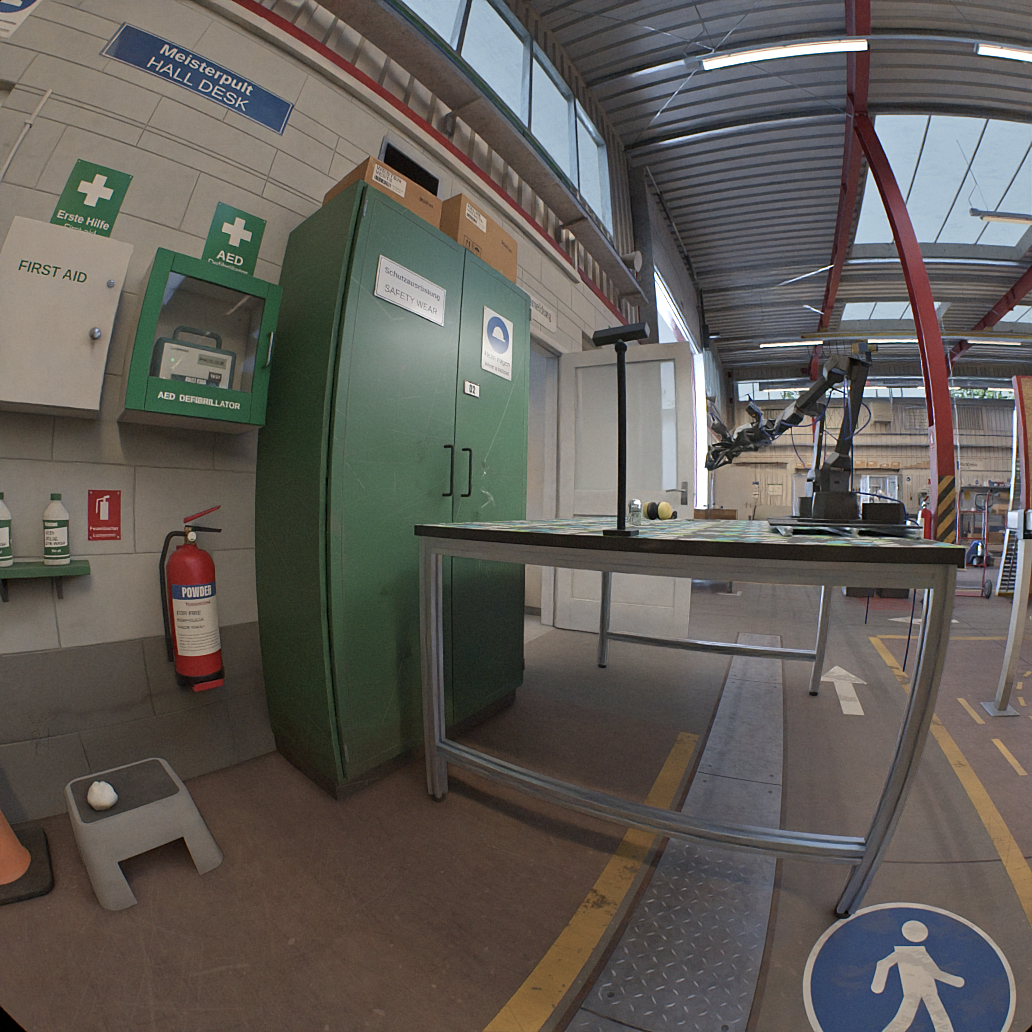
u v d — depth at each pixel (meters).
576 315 3.333
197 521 1.073
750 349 12.275
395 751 1.181
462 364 1.456
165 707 0.931
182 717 0.973
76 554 0.753
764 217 6.052
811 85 3.038
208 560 0.988
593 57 3.340
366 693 1.104
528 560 0.942
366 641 1.115
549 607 3.152
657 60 3.262
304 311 1.116
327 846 0.833
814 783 1.043
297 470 1.083
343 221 1.043
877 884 0.566
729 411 14.783
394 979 0.479
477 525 1.152
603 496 2.927
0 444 0.562
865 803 0.874
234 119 0.947
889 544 0.599
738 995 0.406
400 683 1.217
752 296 9.078
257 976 0.402
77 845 0.481
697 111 4.017
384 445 1.174
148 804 0.584
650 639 2.135
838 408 12.644
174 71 0.691
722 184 5.384
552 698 1.885
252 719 1.181
